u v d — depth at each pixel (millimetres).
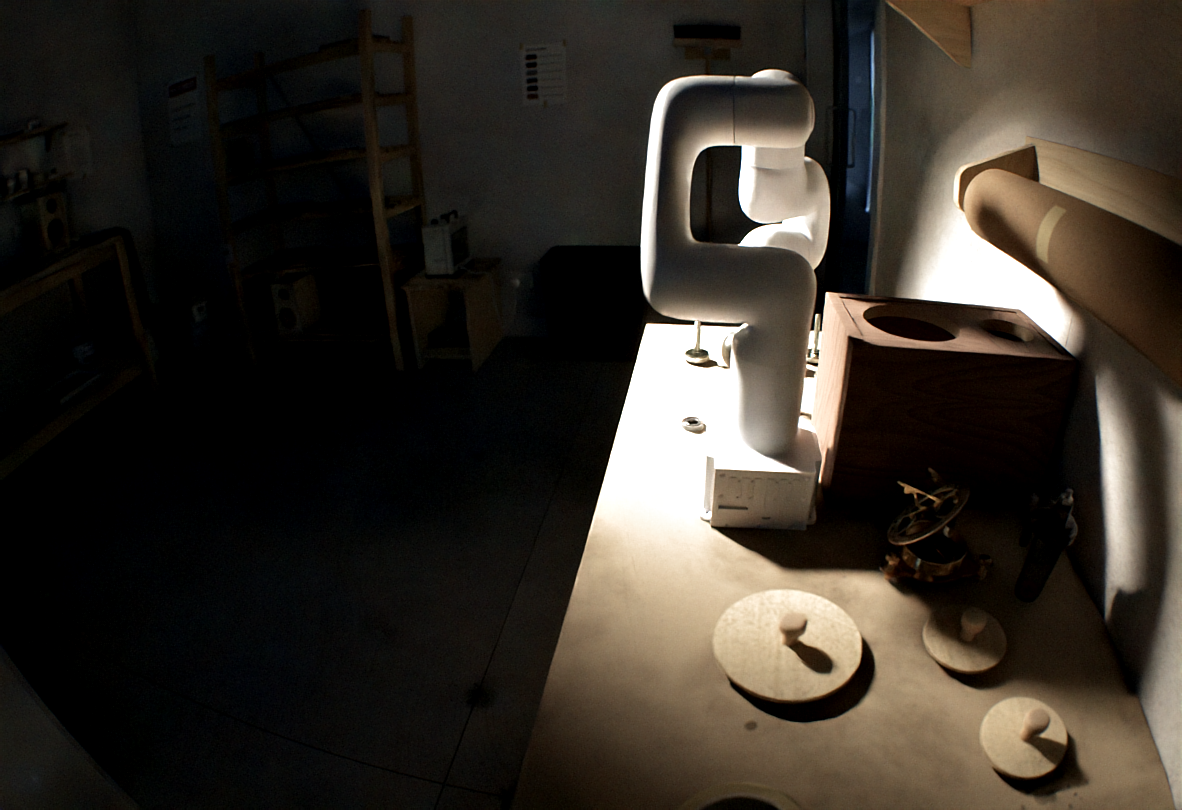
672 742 432
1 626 1241
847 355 620
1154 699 347
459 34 2593
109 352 3019
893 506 674
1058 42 525
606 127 2723
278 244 3180
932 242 1095
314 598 1581
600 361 2946
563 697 476
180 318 3222
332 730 1193
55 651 1229
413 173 2900
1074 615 482
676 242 606
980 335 623
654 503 713
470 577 1680
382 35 2443
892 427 630
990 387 589
